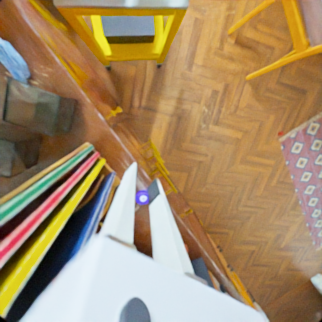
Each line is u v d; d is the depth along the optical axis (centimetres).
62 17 94.2
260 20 111.3
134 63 107.4
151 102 117.1
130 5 44.1
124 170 40.5
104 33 74.0
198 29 107.0
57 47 41.9
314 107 140.0
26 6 38.3
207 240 94.8
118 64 106.1
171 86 115.8
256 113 133.1
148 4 44.6
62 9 43.4
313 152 154.9
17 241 12.3
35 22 38.4
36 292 15.0
